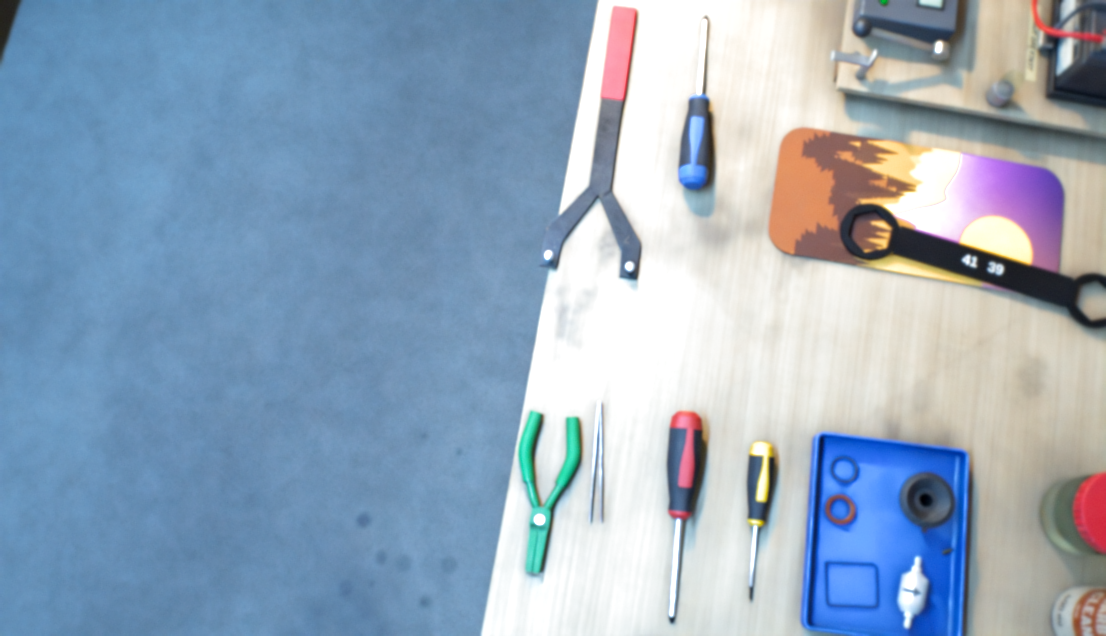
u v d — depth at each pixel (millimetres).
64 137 2034
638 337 1046
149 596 1857
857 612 991
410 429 1924
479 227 2007
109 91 2055
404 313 1969
